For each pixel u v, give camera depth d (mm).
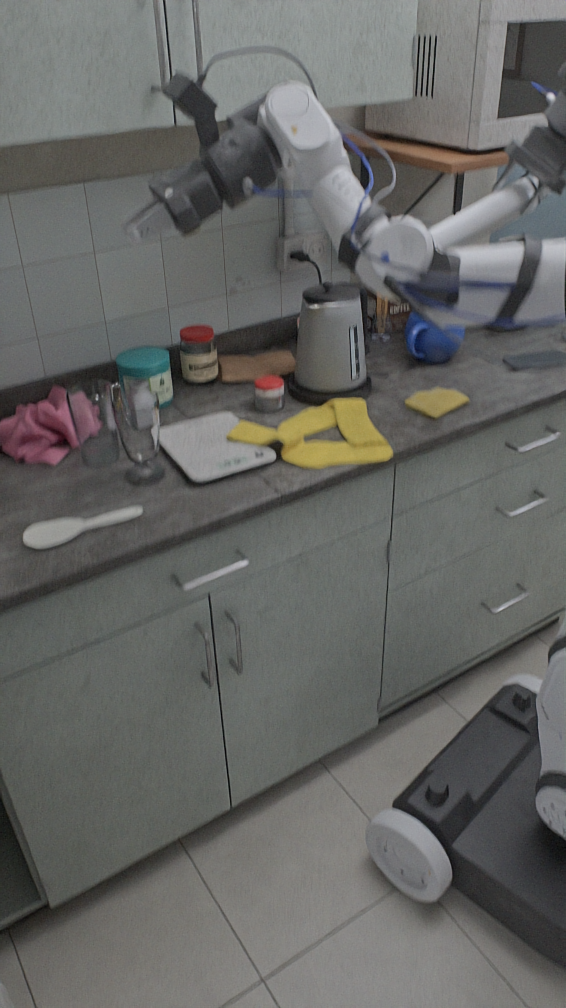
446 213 2052
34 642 1231
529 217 2390
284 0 1238
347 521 1513
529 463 1768
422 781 1660
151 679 1416
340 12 1299
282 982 1520
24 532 1274
